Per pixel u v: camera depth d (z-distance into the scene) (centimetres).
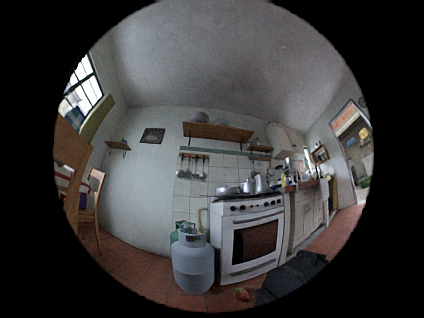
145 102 160.8
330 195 98.5
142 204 92.9
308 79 88.0
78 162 8.3
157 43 63.2
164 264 46.5
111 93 83.3
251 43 70.7
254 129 183.8
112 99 92.3
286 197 67.1
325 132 138.9
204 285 21.1
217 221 67.0
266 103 167.1
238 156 147.7
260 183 80.8
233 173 134.0
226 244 46.0
